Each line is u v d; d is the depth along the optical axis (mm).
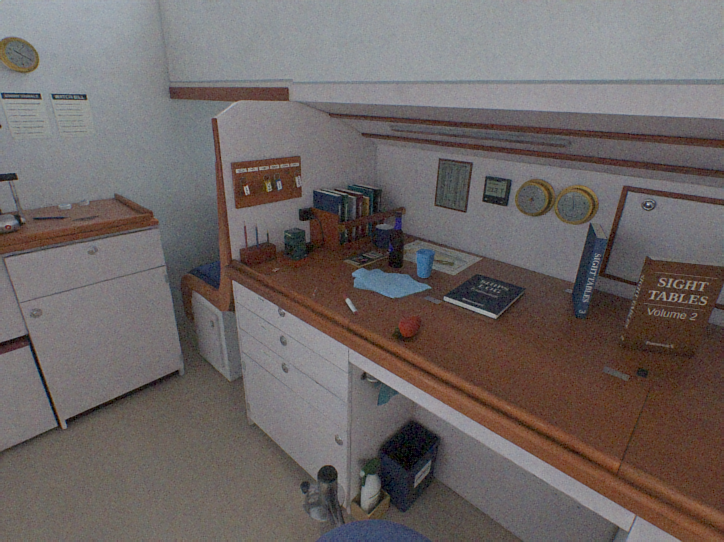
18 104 1838
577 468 757
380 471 1604
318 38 1420
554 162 1426
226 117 1398
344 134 1828
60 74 1920
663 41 793
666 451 784
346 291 1398
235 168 1466
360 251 1770
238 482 1631
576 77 913
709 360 1074
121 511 1501
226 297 1897
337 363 1267
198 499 1556
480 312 1276
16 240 1516
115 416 1942
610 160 1234
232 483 1626
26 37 1797
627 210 1338
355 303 1318
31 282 1591
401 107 1293
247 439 1837
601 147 1173
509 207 1620
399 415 1586
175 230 2552
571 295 1420
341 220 1736
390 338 1131
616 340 1154
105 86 2066
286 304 1327
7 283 1550
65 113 1974
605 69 871
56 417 1924
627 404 906
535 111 1000
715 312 1250
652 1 789
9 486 1580
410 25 1162
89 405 1894
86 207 2034
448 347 1097
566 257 1518
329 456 1463
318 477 1119
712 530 639
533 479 1340
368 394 1366
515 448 880
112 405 2010
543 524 1361
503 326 1209
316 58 1453
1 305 1556
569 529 1294
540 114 1018
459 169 1723
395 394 1378
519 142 1353
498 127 1237
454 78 1114
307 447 1564
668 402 916
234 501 1553
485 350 1089
